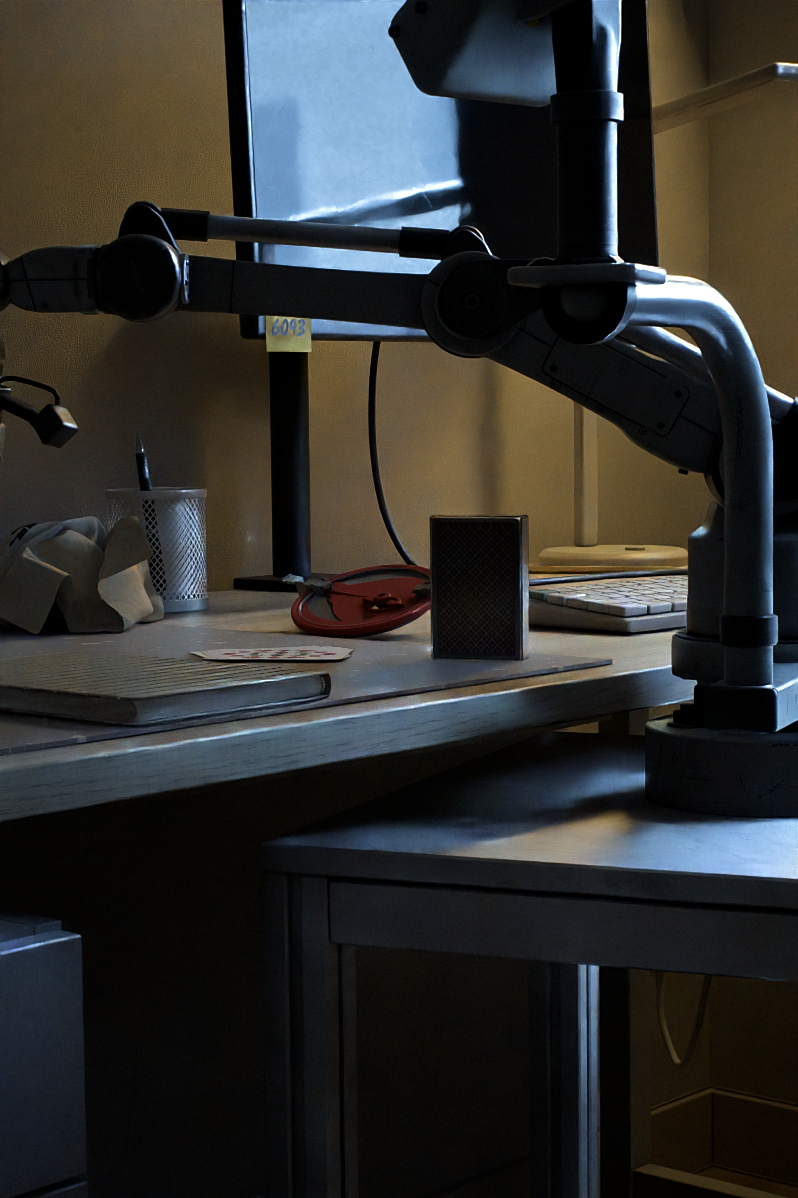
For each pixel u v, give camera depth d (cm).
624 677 147.8
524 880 127.8
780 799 139.8
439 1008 245.8
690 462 143.3
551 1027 175.8
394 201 196.3
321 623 171.3
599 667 150.6
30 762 113.4
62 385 204.3
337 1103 134.5
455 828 137.6
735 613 129.6
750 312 272.1
